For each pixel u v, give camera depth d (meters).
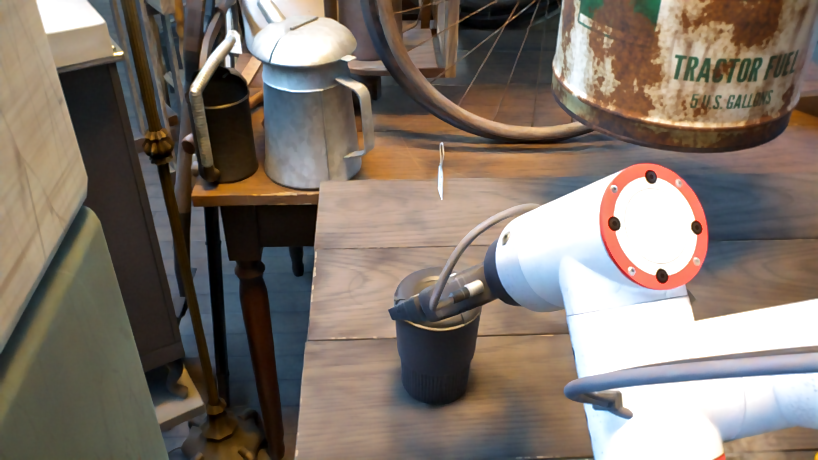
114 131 0.989
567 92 0.914
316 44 1.089
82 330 0.321
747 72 0.794
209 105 1.236
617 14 0.806
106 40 0.890
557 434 0.780
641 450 0.443
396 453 0.759
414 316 0.638
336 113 1.161
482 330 0.906
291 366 1.912
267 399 1.546
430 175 1.251
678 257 0.457
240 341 1.983
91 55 0.889
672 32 0.779
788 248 1.046
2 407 0.253
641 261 0.446
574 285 0.475
